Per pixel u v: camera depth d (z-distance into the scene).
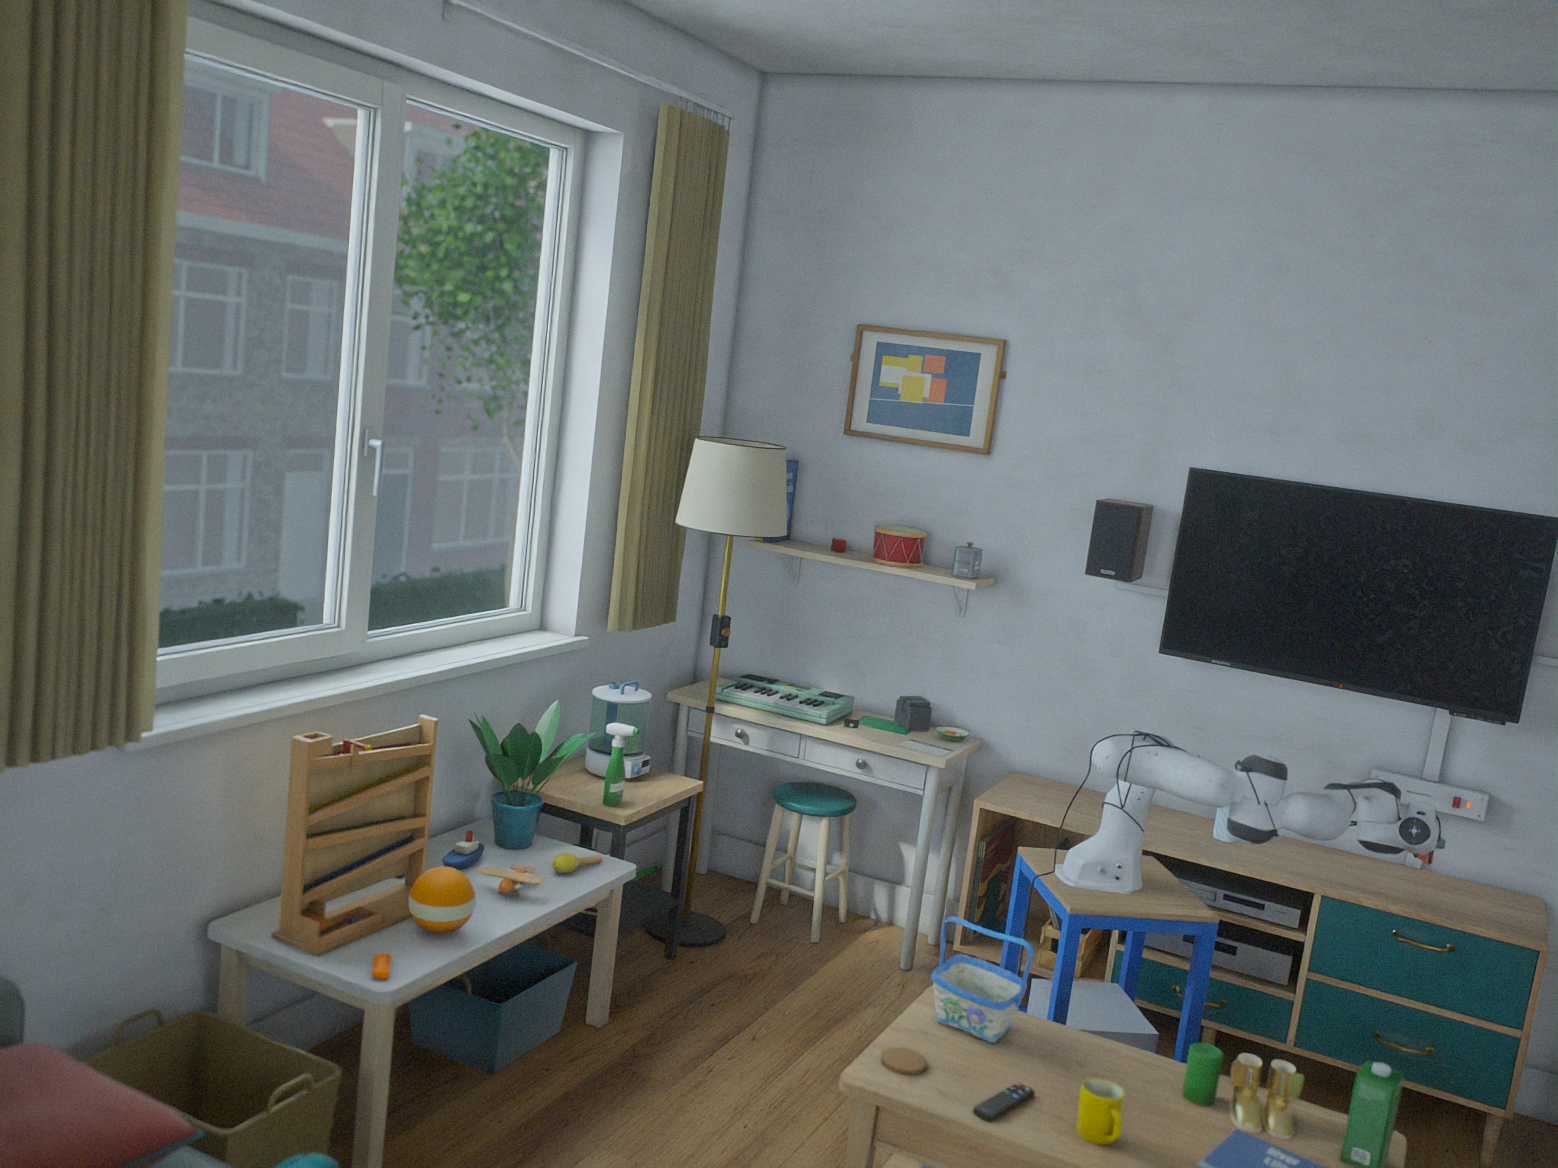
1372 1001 3.777
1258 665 4.166
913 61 4.309
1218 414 4.221
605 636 4.512
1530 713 3.929
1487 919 3.712
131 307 2.608
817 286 4.753
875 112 4.608
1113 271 4.318
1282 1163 2.741
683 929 4.521
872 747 4.412
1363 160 3.987
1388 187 3.966
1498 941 3.629
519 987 3.874
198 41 2.907
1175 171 4.212
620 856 3.931
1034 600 4.521
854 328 4.708
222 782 3.182
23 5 2.332
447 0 3.362
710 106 4.307
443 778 3.896
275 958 3.080
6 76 2.345
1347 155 4.004
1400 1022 3.751
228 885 3.254
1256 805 3.417
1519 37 3.302
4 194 2.375
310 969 3.037
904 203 4.592
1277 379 4.139
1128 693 4.415
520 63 3.652
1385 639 4.007
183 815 3.098
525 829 3.834
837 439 4.772
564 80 3.825
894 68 4.442
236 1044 3.056
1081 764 4.502
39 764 2.756
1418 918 3.702
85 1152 2.160
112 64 2.491
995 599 4.578
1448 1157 3.731
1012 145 4.420
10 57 2.340
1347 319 4.042
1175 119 4.199
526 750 3.725
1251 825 3.422
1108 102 4.280
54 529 2.548
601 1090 3.549
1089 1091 2.794
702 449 4.234
